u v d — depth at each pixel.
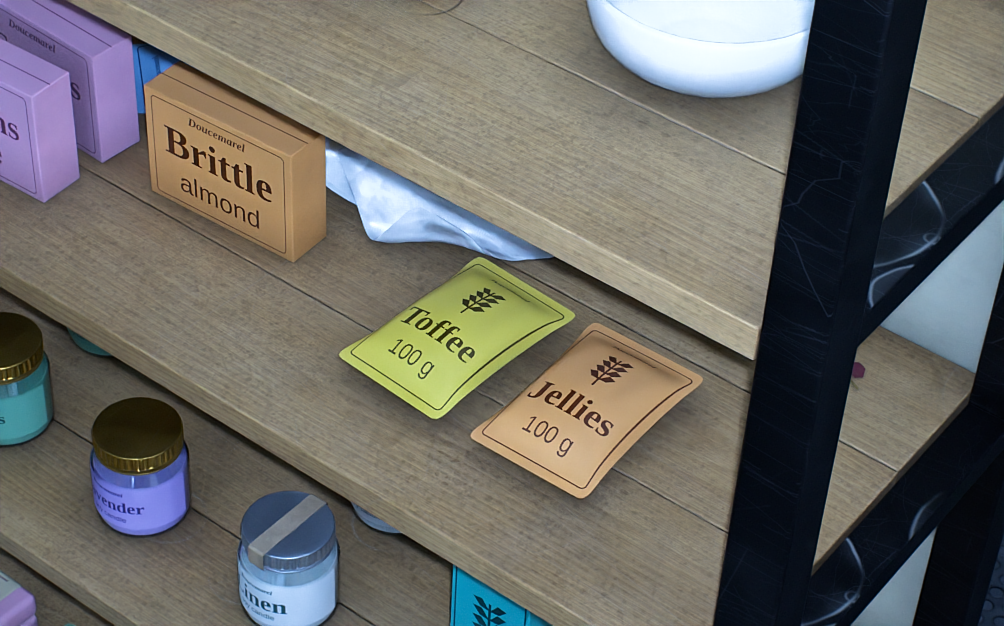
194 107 1.634
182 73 1.664
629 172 1.273
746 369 1.597
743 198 1.260
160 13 1.371
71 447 1.956
